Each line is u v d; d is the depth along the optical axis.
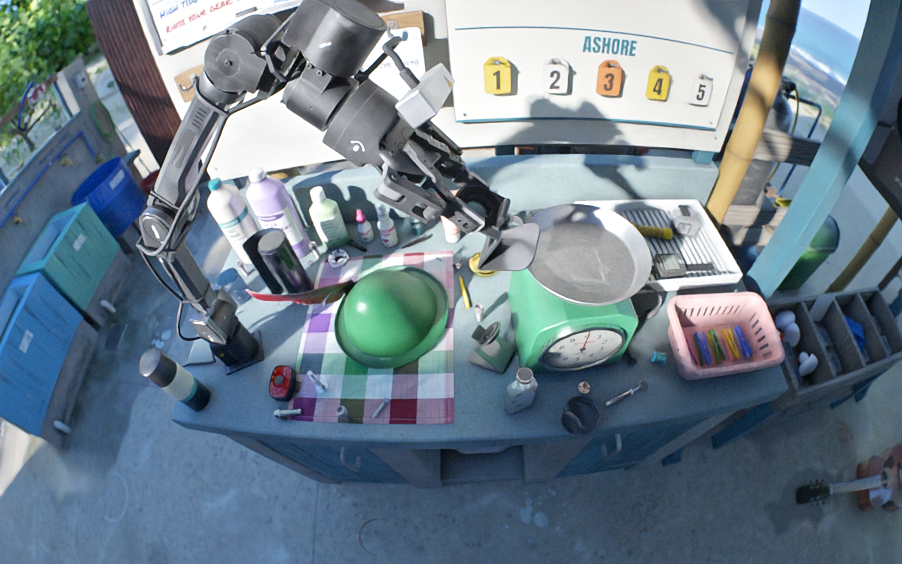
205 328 0.577
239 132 0.719
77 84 1.713
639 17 0.521
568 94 0.666
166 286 0.486
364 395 0.656
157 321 1.859
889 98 0.415
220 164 0.780
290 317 0.776
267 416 0.635
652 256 0.810
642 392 0.616
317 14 0.232
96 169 2.079
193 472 1.302
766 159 0.994
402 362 0.690
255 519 1.192
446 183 0.857
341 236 0.875
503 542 1.134
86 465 1.246
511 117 0.712
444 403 0.638
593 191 0.872
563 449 0.809
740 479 1.126
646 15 0.516
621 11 0.517
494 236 0.374
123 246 2.242
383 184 0.299
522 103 0.687
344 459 0.751
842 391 1.061
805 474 1.047
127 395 1.540
